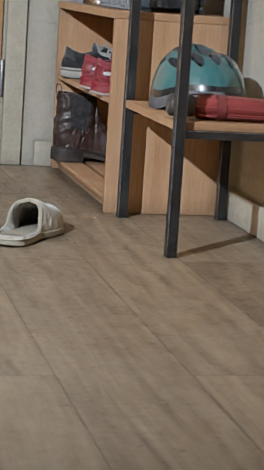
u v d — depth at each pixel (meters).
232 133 2.706
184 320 2.223
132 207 3.210
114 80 3.144
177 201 2.702
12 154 3.880
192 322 2.214
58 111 3.742
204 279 2.544
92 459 1.552
